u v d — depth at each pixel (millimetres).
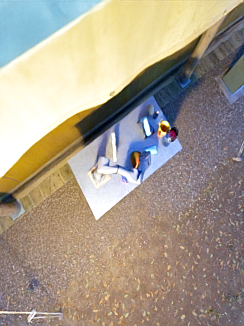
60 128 1904
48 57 379
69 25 350
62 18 349
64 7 347
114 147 1570
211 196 2467
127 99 2425
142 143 1726
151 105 1726
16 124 484
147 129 1654
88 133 2460
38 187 2387
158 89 2626
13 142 535
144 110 1768
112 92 632
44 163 2320
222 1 635
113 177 1675
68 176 2421
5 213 2023
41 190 2384
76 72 472
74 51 411
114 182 1670
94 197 1645
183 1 513
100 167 1179
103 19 391
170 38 616
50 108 528
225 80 2650
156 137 1739
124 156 1703
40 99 468
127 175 1264
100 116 2293
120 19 419
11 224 2316
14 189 2318
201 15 616
